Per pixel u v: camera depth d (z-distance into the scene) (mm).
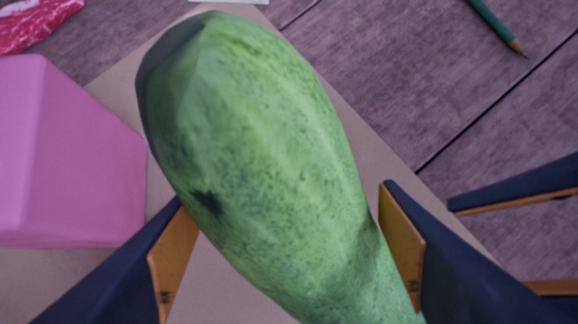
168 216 98
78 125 196
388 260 125
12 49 306
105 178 221
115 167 234
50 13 312
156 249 83
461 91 296
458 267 68
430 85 298
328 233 96
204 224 92
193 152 76
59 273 270
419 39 307
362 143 287
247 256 94
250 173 79
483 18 309
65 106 185
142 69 79
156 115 76
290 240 90
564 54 301
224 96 73
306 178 85
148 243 84
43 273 270
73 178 189
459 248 74
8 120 160
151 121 77
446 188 278
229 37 75
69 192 185
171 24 316
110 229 224
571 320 54
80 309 61
